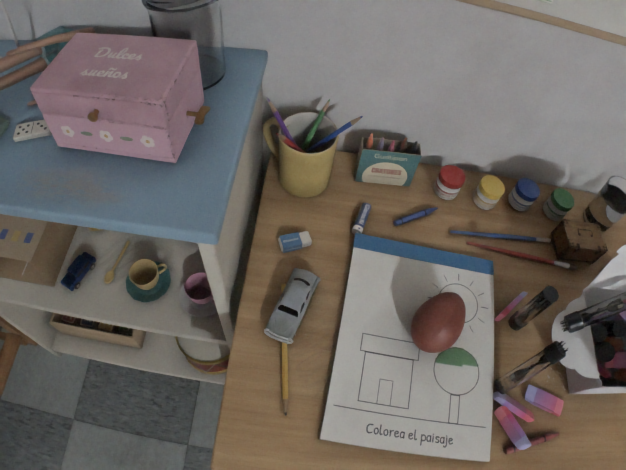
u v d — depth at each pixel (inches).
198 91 17.18
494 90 21.59
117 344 38.71
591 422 18.27
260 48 21.20
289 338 19.09
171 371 37.89
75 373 39.04
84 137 15.68
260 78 19.85
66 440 35.40
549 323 21.19
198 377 37.85
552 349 16.80
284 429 17.65
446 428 17.70
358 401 18.20
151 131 14.92
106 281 27.95
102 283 28.05
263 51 20.84
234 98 18.74
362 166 24.19
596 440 17.77
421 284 21.58
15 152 16.28
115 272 28.59
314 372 19.14
